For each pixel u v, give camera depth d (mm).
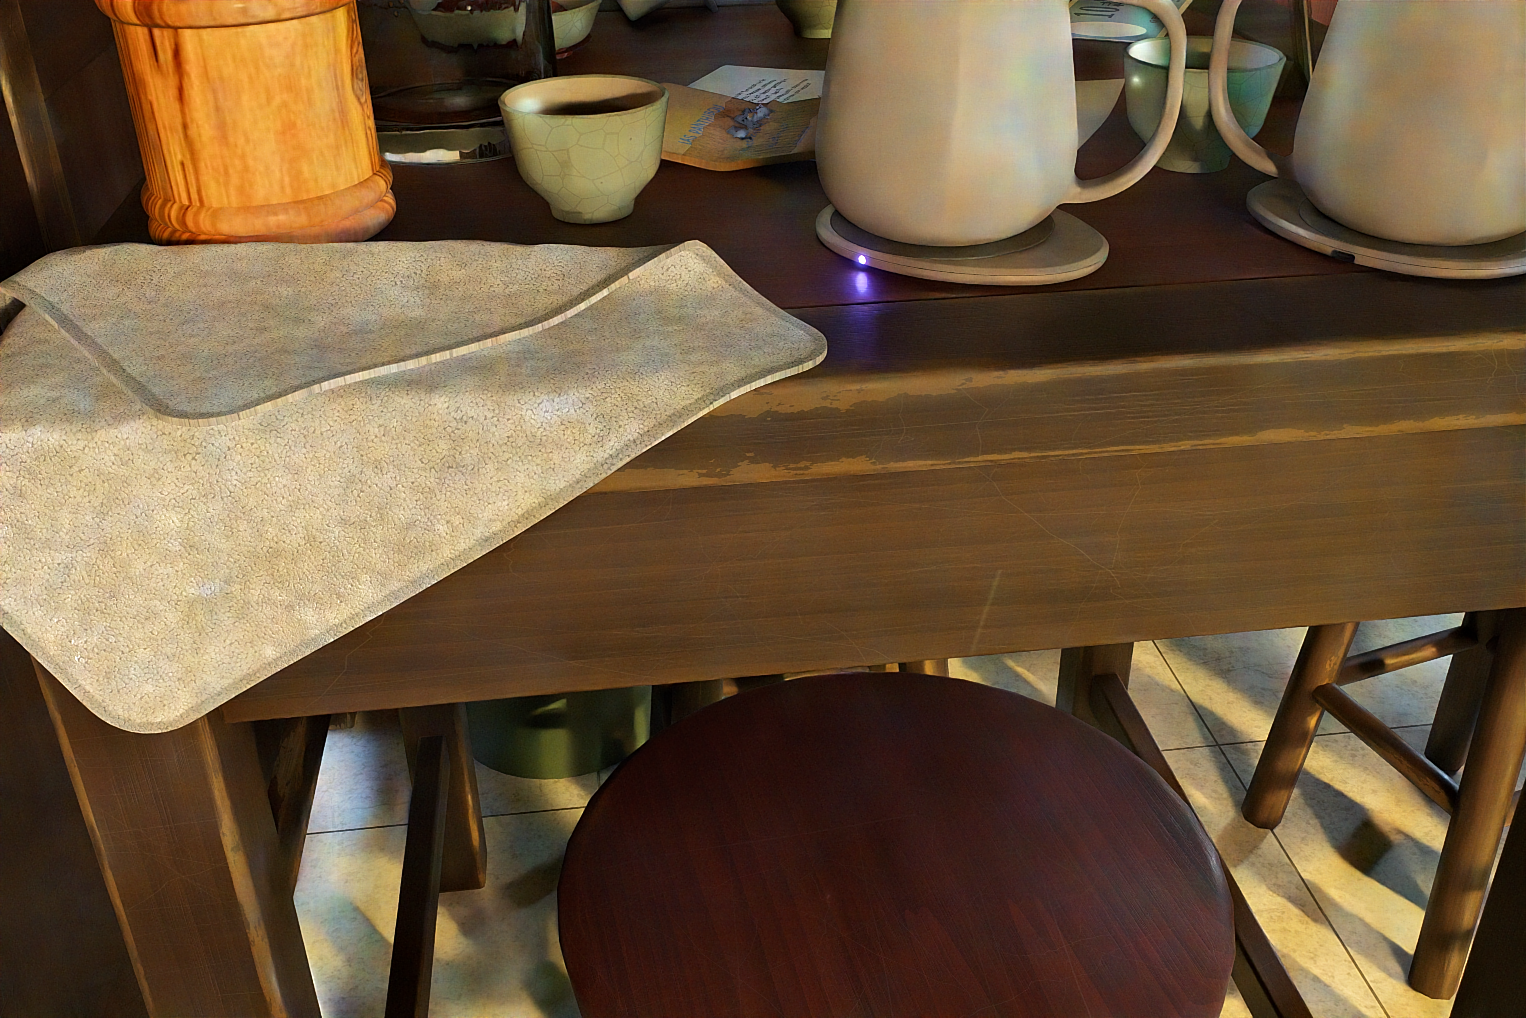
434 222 560
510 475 416
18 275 501
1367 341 447
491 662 485
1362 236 503
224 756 484
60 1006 732
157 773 474
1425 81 460
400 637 475
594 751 1373
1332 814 1326
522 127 527
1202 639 1567
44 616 421
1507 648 1020
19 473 404
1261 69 563
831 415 433
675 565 475
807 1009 578
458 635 478
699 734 729
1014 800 682
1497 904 647
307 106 502
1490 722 1043
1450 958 1118
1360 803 1338
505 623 478
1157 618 511
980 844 657
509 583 470
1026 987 586
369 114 533
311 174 512
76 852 769
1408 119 466
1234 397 448
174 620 429
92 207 871
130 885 495
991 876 640
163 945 511
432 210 572
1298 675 1225
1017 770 701
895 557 484
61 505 409
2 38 699
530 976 1176
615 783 697
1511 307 467
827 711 743
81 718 460
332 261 481
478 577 468
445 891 1254
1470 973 673
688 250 481
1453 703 1329
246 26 480
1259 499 491
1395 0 461
